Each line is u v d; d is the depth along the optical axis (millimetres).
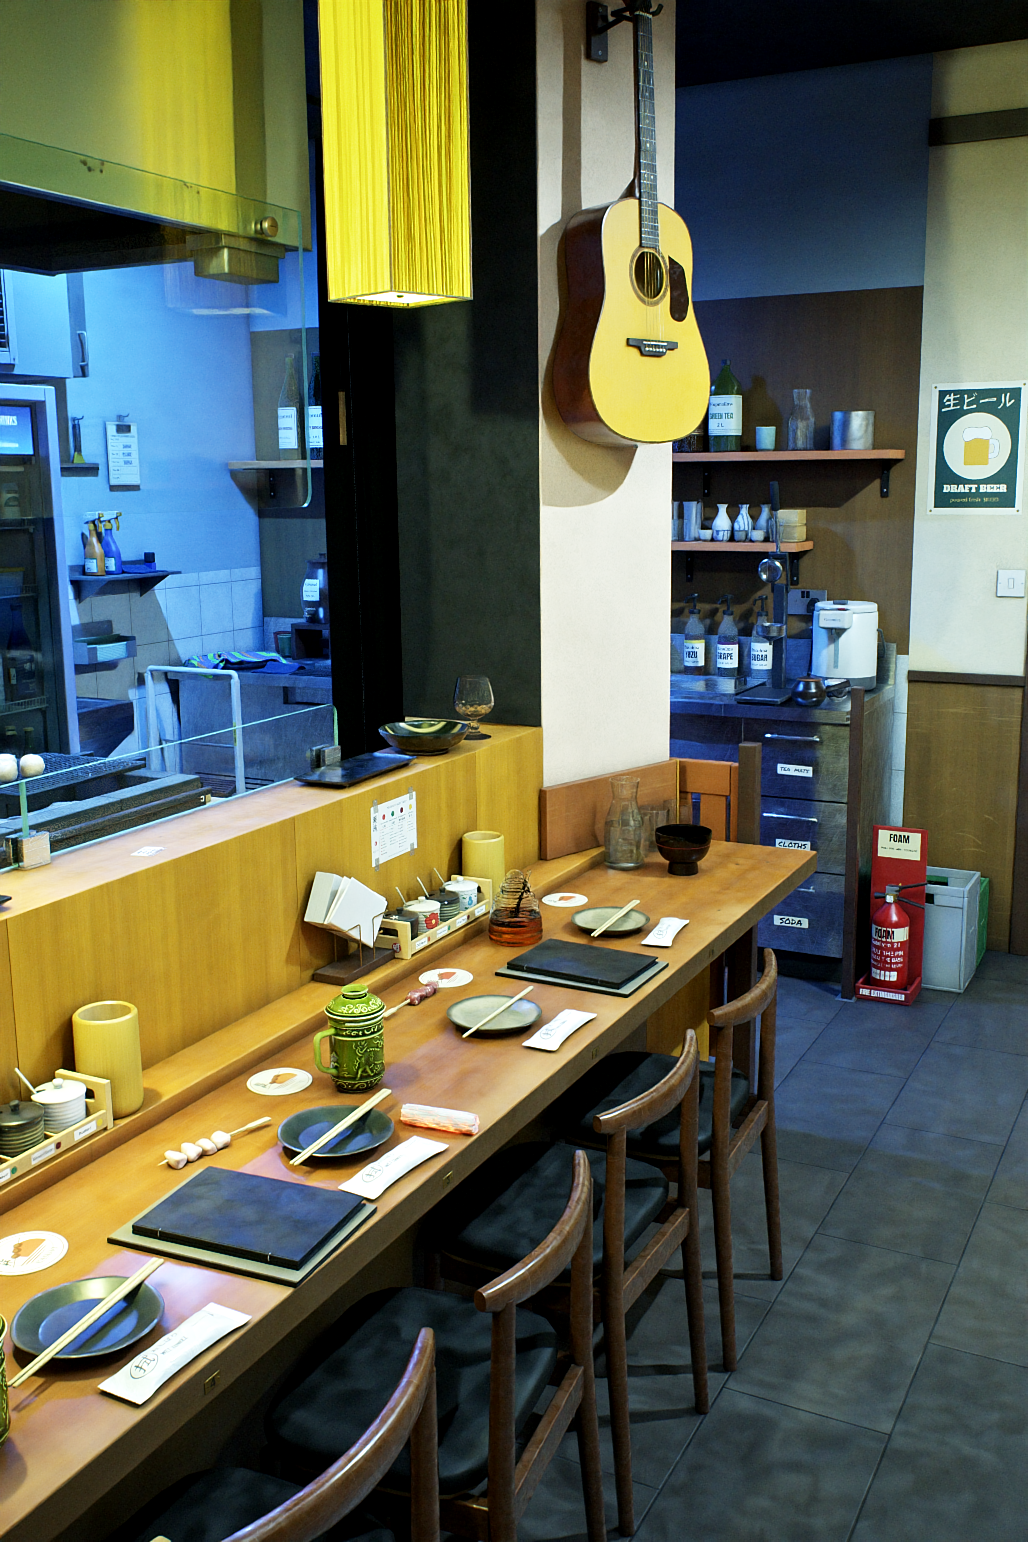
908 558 4844
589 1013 2368
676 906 2970
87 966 1985
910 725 4939
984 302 4596
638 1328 2781
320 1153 1870
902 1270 2972
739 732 4590
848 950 4465
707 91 4878
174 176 2306
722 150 4889
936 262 4641
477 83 3001
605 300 2937
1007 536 4688
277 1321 1561
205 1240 1651
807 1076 3932
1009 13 4161
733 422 4903
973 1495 2318
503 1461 1716
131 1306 1538
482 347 3101
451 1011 2347
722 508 5018
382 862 2643
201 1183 1785
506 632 3196
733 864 3283
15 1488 1276
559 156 3013
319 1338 2119
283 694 5412
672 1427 2491
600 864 3296
